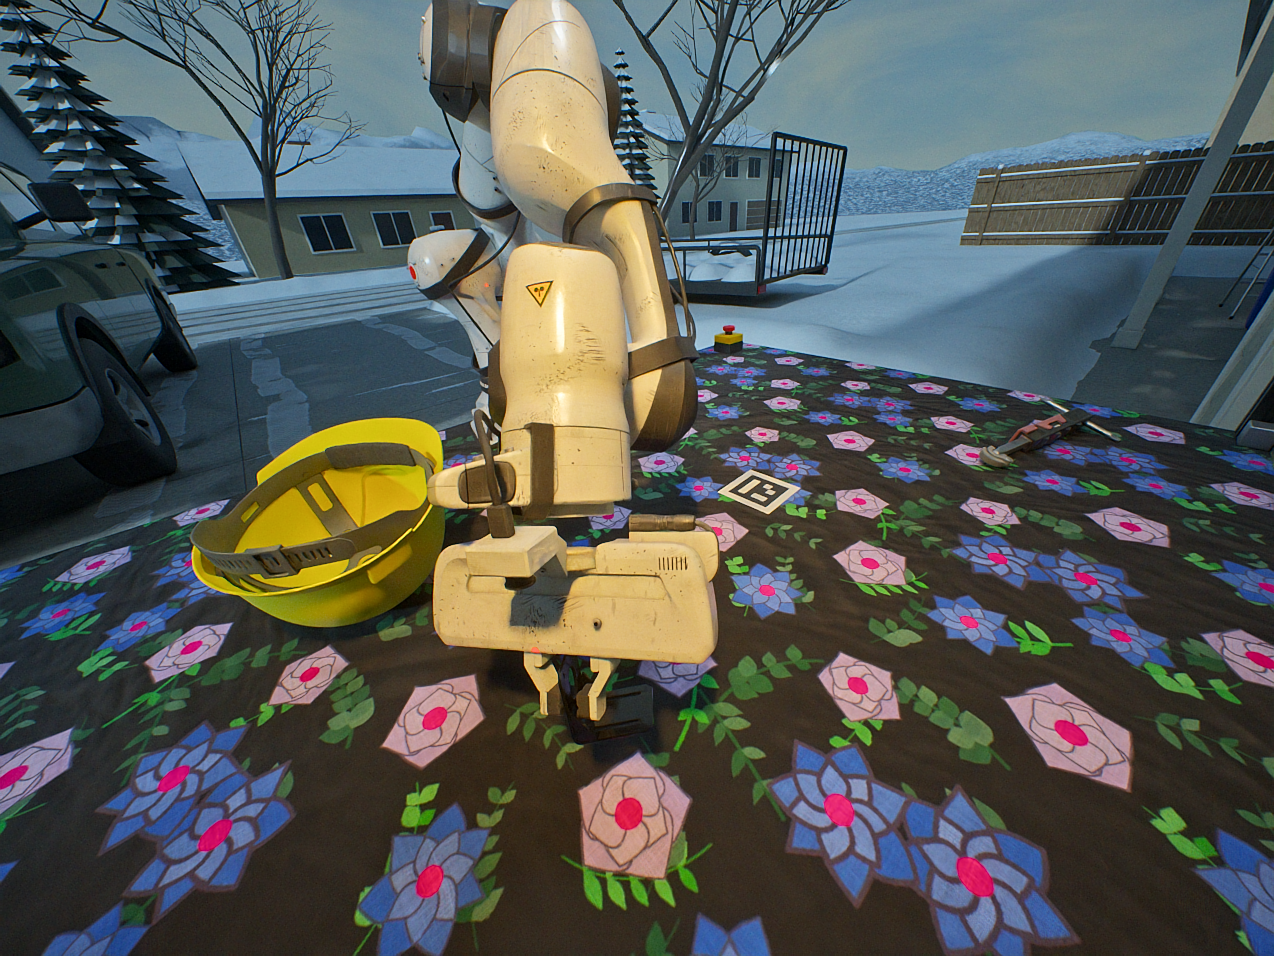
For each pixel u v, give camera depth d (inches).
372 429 22.36
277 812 13.11
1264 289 144.77
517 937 10.48
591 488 10.21
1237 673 15.02
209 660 18.20
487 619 11.52
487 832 12.40
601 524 24.99
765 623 18.25
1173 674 15.16
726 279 179.67
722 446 32.61
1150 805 11.93
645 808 12.70
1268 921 9.82
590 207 14.46
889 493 25.98
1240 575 18.84
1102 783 12.48
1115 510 23.29
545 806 12.89
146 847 12.45
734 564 21.46
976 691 15.13
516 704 15.76
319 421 125.22
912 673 15.88
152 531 27.12
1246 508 22.75
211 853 12.26
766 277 180.18
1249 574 18.85
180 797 13.60
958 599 18.71
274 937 10.67
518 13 14.31
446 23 15.71
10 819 13.23
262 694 16.67
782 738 14.18
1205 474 25.71
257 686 16.99
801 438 33.00
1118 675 15.28
